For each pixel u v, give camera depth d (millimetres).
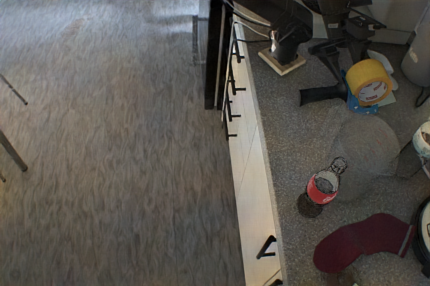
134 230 1535
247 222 1220
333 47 688
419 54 797
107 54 2088
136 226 1546
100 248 1476
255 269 1096
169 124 1842
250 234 1169
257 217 1045
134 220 1560
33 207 1545
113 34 2187
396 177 708
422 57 792
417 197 684
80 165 1684
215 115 1888
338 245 619
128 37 2176
